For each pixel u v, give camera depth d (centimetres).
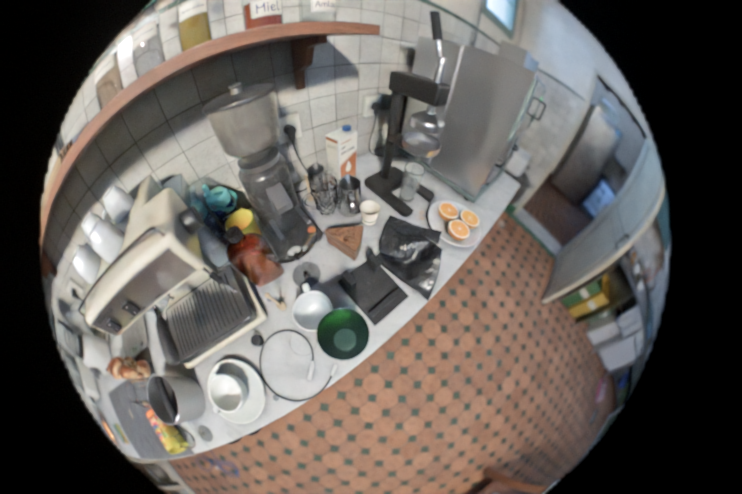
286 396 33.8
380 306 44.9
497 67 30.7
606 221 79.6
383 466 70.6
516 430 70.7
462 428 82.2
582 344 97.5
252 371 34.7
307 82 44.9
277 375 36.4
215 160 44.1
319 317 43.9
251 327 39.9
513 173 133.0
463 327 124.2
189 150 36.7
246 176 38.3
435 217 62.0
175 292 36.1
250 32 14.1
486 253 160.2
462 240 57.0
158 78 10.5
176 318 34.9
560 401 72.0
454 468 63.0
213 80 28.7
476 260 156.0
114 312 13.9
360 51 44.9
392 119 50.7
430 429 84.9
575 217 202.3
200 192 46.8
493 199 70.8
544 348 106.2
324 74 45.7
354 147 60.7
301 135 56.4
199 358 33.3
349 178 58.5
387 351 116.7
